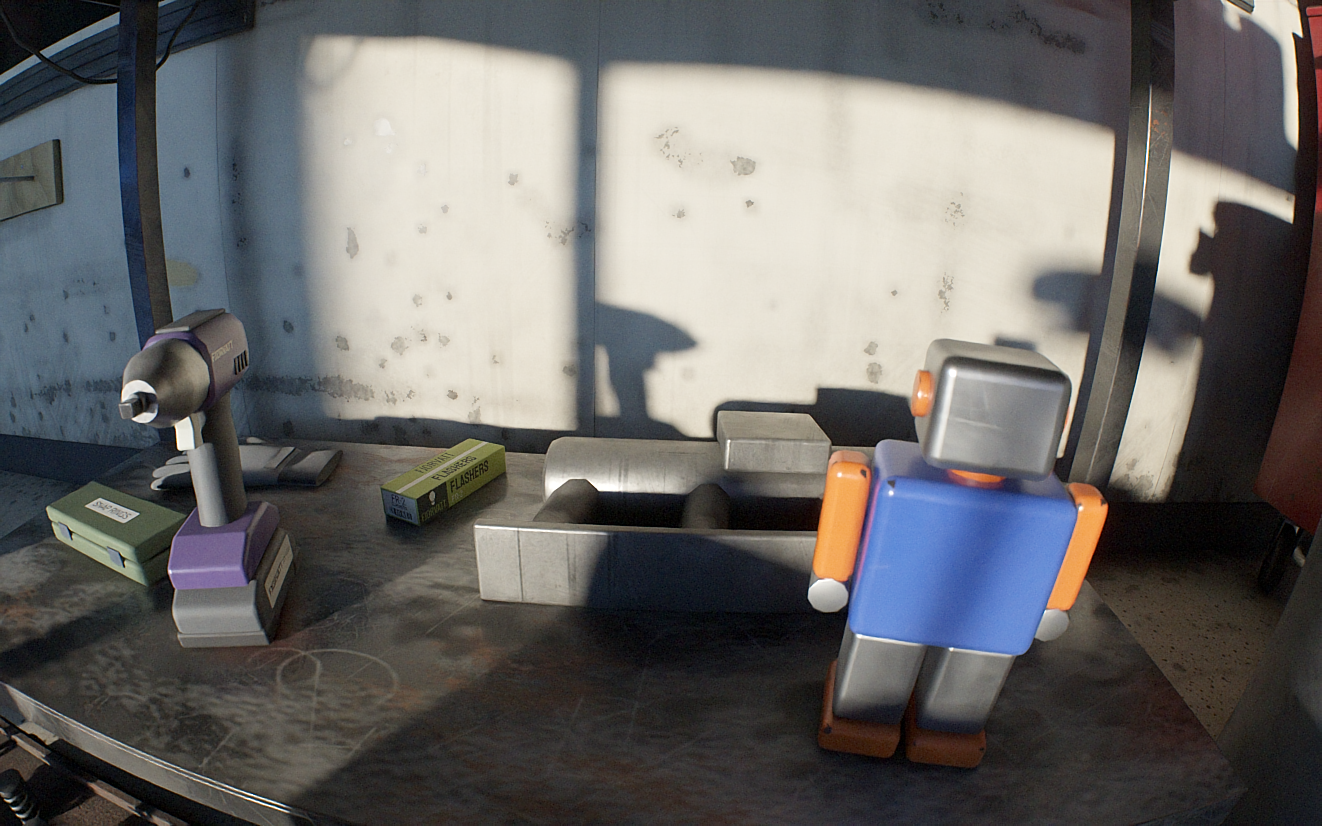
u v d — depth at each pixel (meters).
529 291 0.780
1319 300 0.563
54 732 0.277
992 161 0.677
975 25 0.612
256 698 0.323
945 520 0.255
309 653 0.370
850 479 0.280
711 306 0.774
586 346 0.803
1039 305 0.739
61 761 0.327
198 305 0.807
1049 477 0.262
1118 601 0.748
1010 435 0.237
